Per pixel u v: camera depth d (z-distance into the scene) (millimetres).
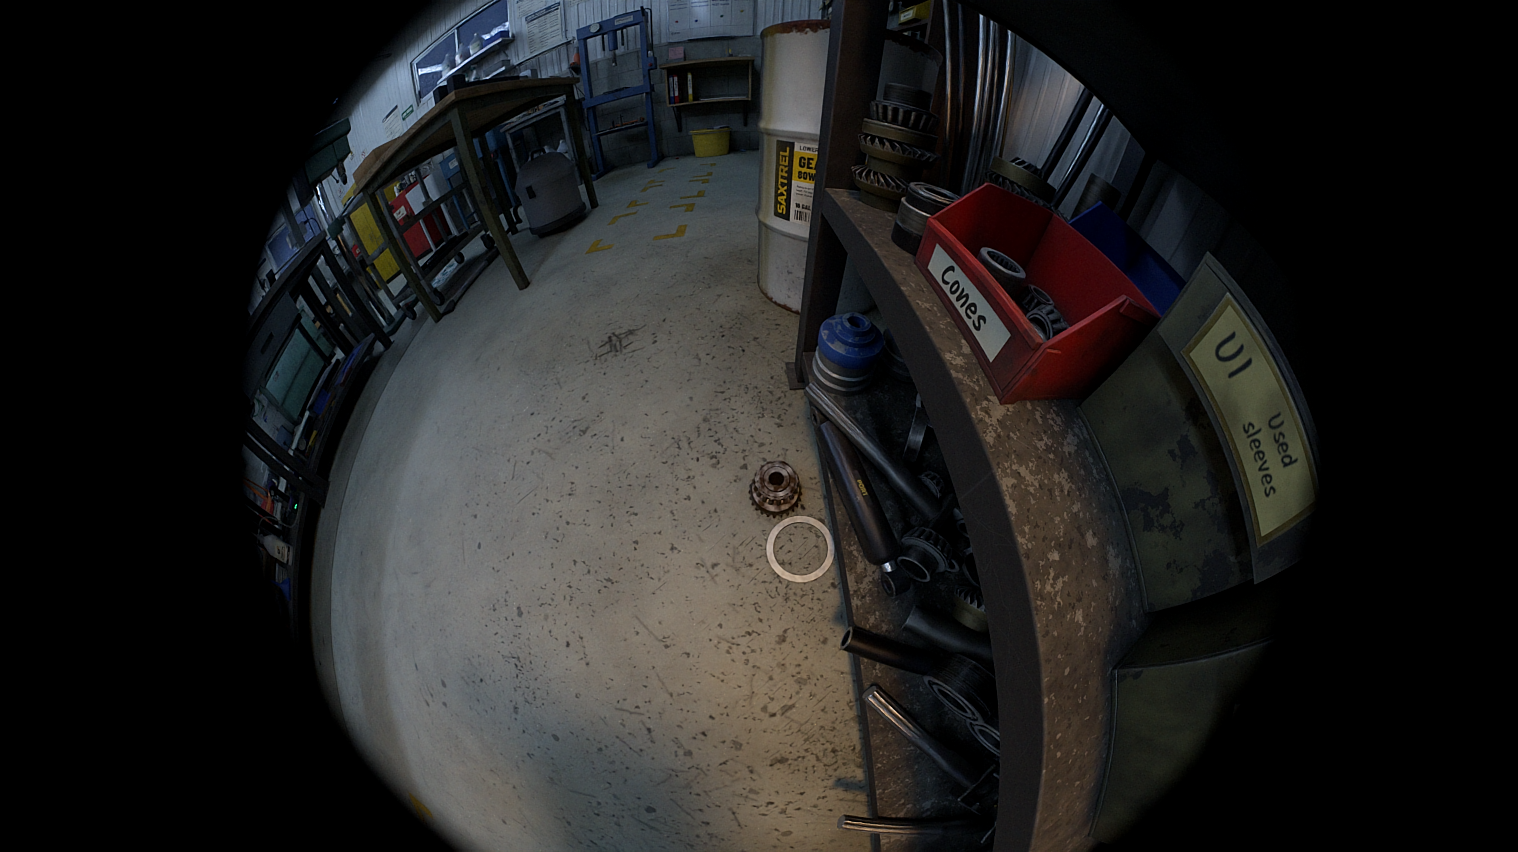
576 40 815
